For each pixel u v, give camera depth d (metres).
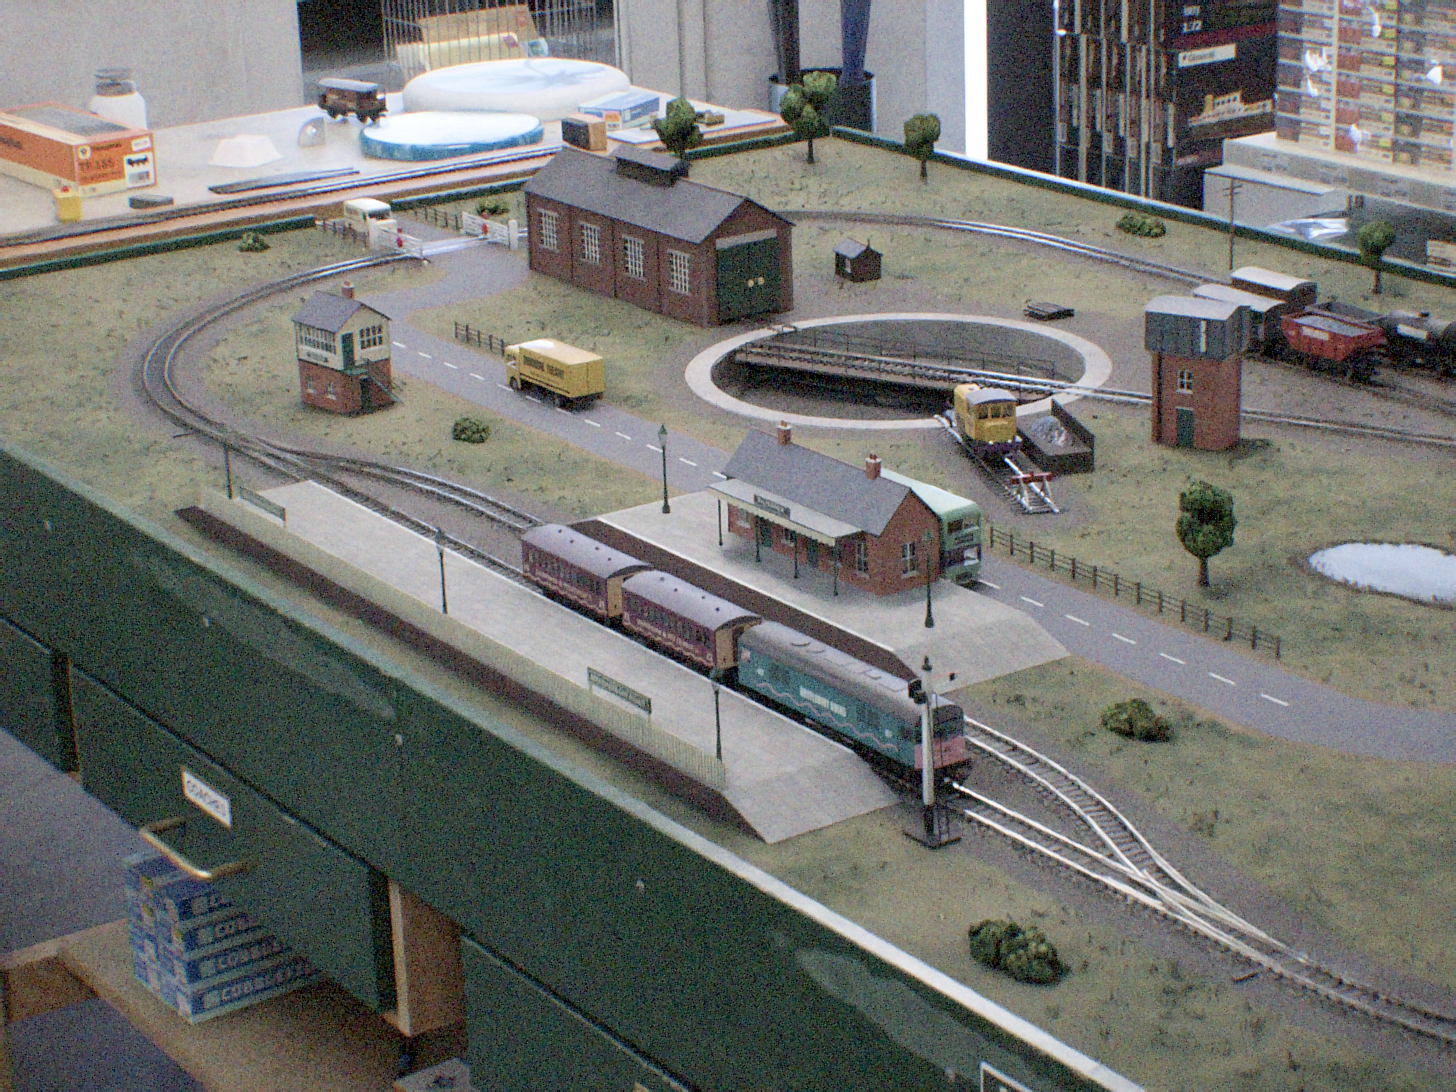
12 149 3.457
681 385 2.582
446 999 2.079
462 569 2.114
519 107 3.658
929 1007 1.525
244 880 2.212
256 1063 2.853
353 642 2.000
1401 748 1.805
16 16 5.131
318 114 3.763
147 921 2.966
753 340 2.705
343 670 2.001
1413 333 2.527
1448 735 1.820
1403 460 2.323
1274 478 2.293
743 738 1.814
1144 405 2.477
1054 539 2.180
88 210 3.298
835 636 1.989
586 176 2.911
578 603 2.034
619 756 1.828
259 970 2.962
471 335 2.757
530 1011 1.883
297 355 2.563
